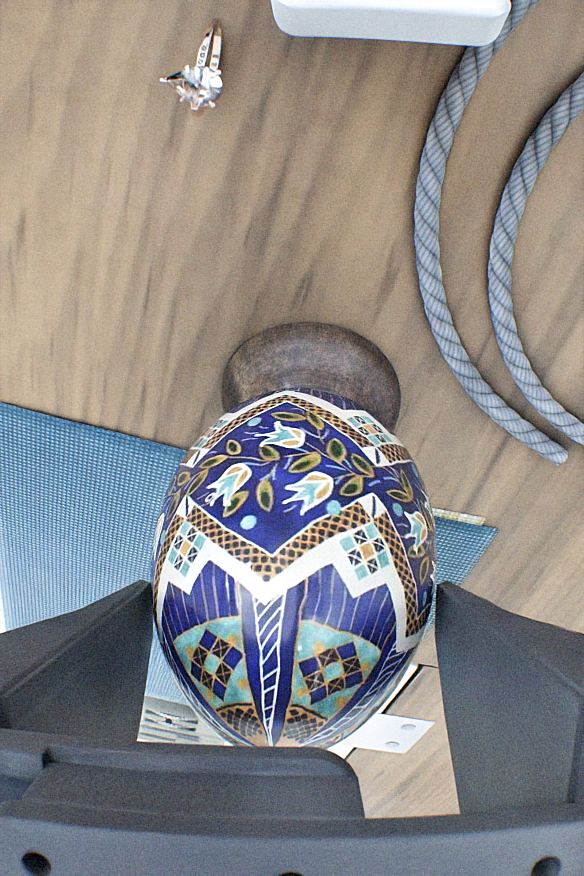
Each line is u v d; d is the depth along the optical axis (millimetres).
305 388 153
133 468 210
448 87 126
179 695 308
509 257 148
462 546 220
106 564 245
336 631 114
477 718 108
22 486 221
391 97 132
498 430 188
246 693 113
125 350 182
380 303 166
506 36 117
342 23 103
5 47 130
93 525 231
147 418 198
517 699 92
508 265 150
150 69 133
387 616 119
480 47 118
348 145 141
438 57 125
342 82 131
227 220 155
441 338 165
